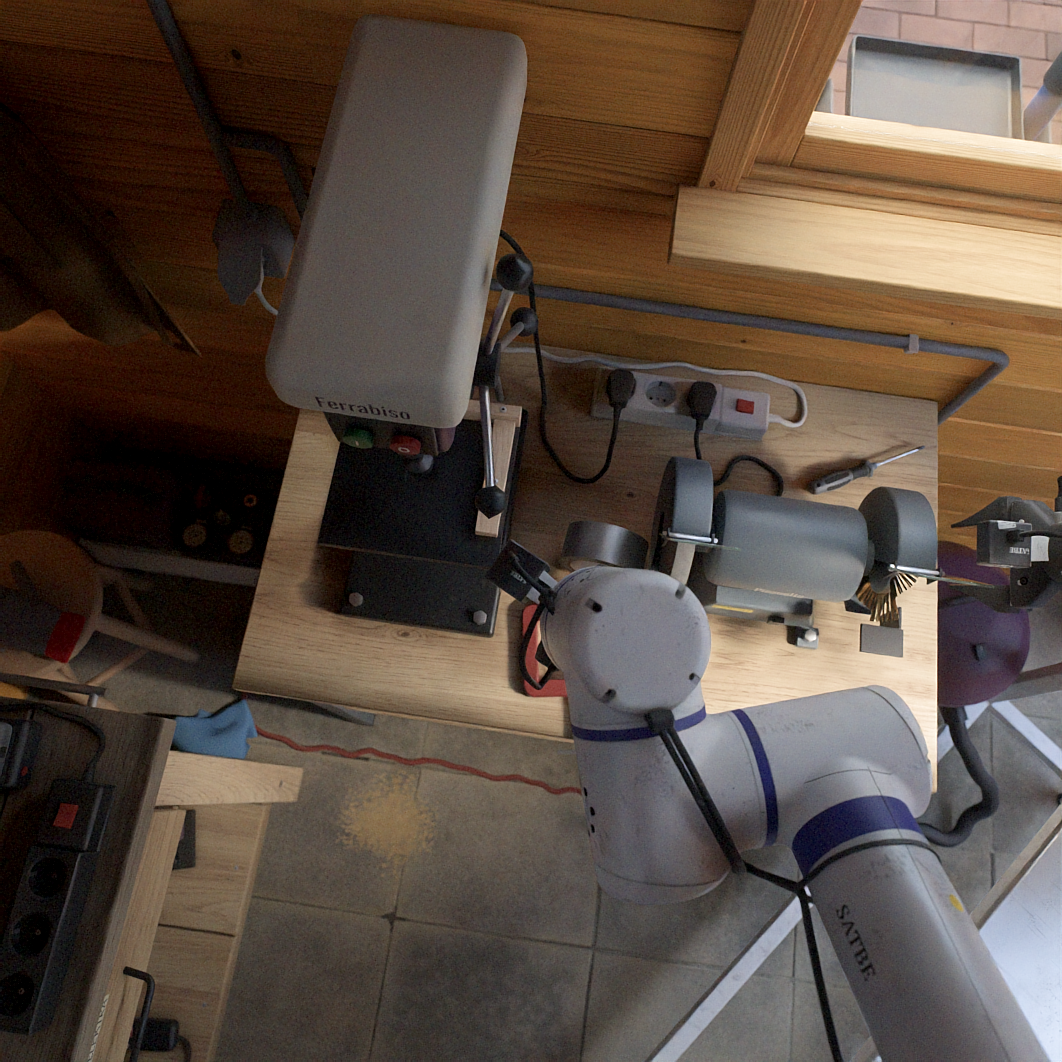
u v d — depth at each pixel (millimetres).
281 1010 1711
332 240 661
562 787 1854
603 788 616
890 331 1120
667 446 1230
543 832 1824
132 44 841
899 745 619
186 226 1122
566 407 1243
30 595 1444
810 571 997
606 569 668
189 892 1570
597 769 619
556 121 859
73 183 1069
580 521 1099
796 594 1027
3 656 1449
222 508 1725
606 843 620
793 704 653
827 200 896
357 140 690
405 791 1841
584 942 1763
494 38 725
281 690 1113
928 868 554
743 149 840
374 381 630
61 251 1126
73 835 942
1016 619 1591
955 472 1497
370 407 652
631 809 605
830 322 1120
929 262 877
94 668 1899
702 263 880
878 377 1233
